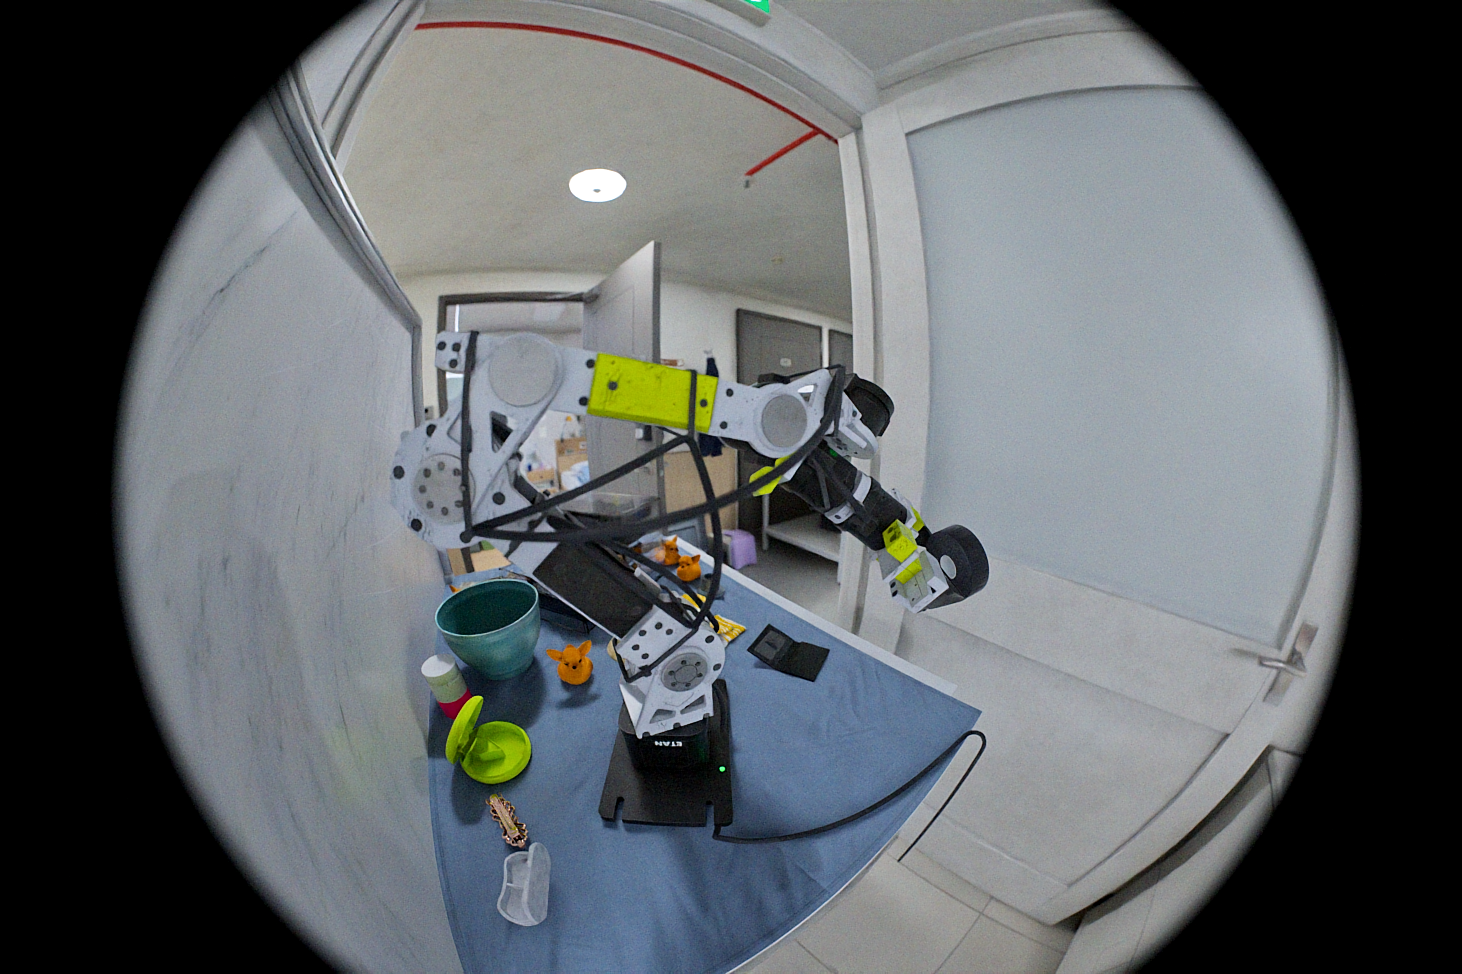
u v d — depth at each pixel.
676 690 0.274
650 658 0.259
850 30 0.354
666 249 1.933
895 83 0.478
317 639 0.138
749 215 1.530
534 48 0.333
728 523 3.148
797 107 0.513
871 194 0.620
